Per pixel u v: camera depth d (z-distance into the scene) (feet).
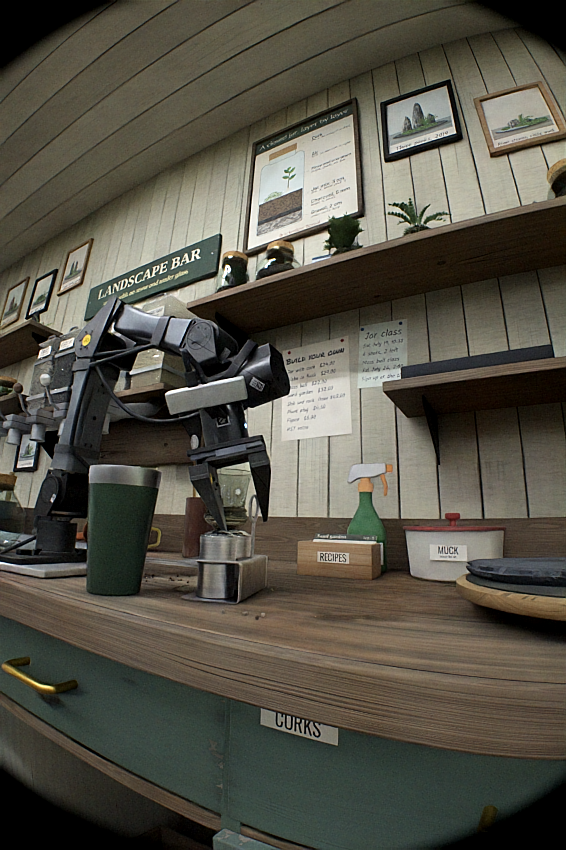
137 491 1.527
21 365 6.616
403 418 3.154
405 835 0.770
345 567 2.285
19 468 5.687
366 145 4.063
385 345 3.376
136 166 5.820
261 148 4.863
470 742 0.668
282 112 4.918
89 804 2.249
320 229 4.020
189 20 3.755
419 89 3.846
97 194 6.349
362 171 3.994
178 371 3.921
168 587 1.722
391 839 0.780
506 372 2.202
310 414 3.561
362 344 3.485
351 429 3.333
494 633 1.036
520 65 3.399
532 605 0.942
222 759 1.039
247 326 3.974
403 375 2.530
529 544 2.445
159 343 1.965
